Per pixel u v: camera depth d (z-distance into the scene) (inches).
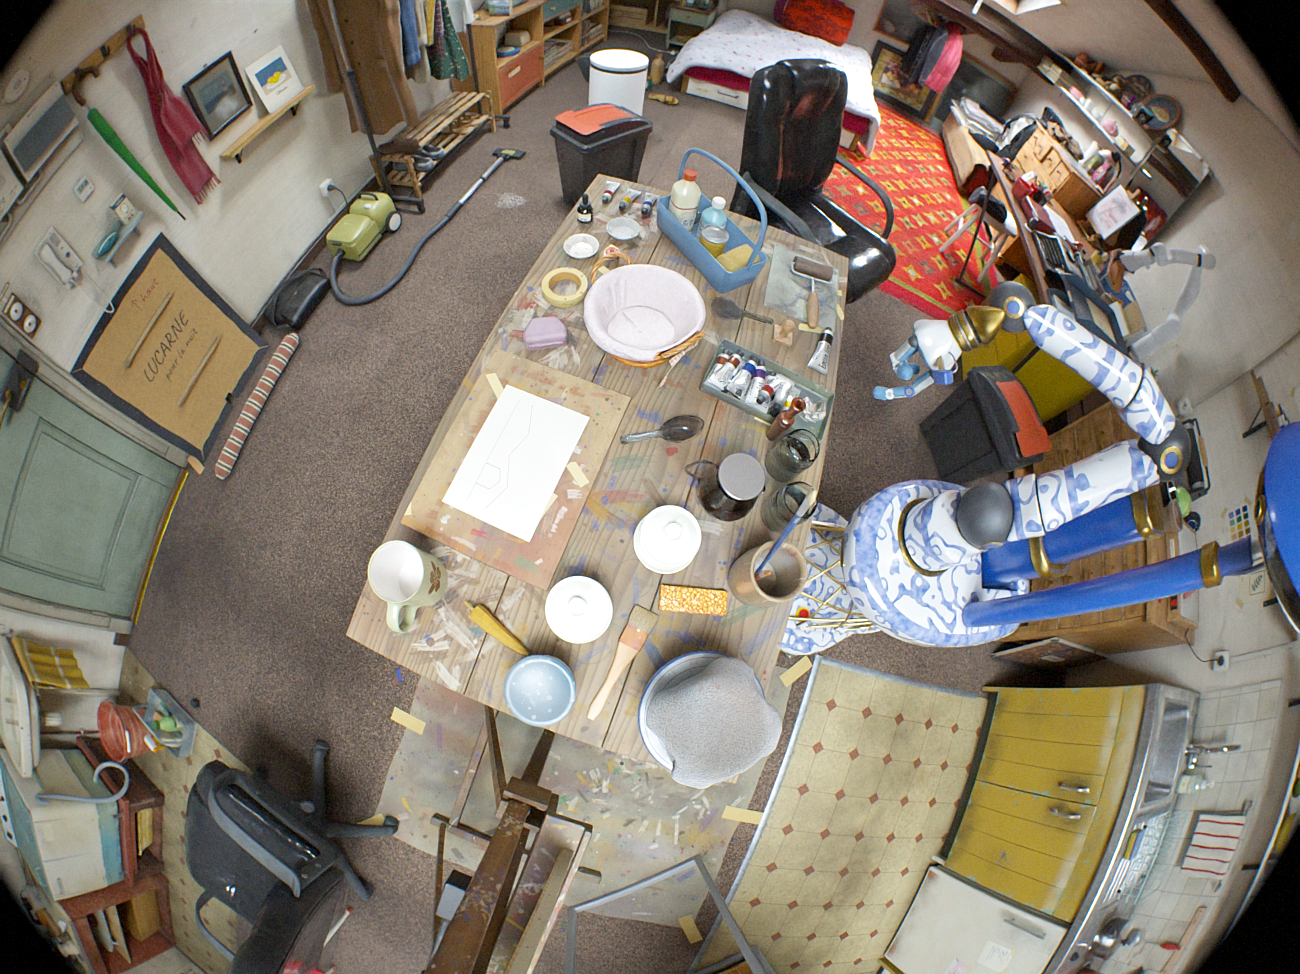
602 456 33.10
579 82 102.39
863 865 47.49
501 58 80.51
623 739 27.23
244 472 58.65
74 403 30.73
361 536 57.95
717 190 87.47
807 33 105.40
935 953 31.59
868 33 104.30
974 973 22.76
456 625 28.65
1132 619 33.06
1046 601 20.79
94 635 37.01
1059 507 19.23
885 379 74.75
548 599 27.03
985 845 38.89
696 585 31.04
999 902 29.25
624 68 67.12
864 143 100.23
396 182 75.80
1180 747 21.63
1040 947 17.42
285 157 53.30
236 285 57.03
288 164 54.89
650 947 41.97
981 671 58.74
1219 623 24.66
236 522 55.94
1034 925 21.13
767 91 39.27
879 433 70.84
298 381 64.64
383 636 27.78
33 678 16.91
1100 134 54.52
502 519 30.91
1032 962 16.46
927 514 28.19
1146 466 14.14
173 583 50.80
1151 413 13.21
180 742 39.26
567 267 39.12
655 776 51.48
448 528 30.38
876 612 29.46
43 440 25.29
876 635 59.81
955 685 57.81
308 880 22.87
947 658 59.22
